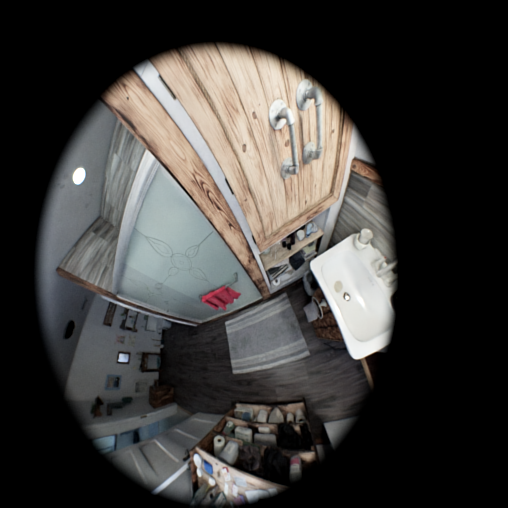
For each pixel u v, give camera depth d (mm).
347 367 549
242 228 577
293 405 713
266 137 249
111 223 1119
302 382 808
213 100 177
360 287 347
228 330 1756
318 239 714
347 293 401
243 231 593
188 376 1956
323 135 201
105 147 507
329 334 561
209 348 1894
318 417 550
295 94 141
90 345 1456
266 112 194
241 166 318
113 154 609
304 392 750
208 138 245
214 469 365
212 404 1385
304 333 996
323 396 607
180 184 358
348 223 422
